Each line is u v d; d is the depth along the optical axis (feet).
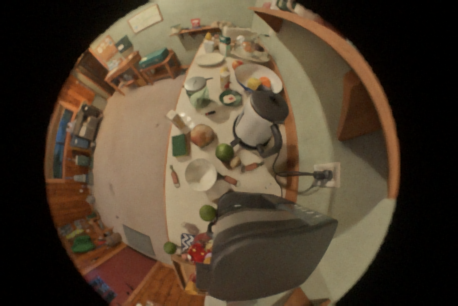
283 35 0.592
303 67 0.681
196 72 1.558
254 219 0.473
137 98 4.735
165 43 2.403
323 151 0.742
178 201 1.392
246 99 1.497
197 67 1.572
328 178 0.604
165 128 4.497
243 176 1.413
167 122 4.543
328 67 0.300
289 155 1.353
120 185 4.329
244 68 1.327
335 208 0.500
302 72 0.749
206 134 1.280
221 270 0.287
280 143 0.770
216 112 1.480
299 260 0.281
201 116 1.477
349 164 0.402
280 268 0.281
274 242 0.296
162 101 4.649
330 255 0.314
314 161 0.891
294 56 0.722
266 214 0.545
